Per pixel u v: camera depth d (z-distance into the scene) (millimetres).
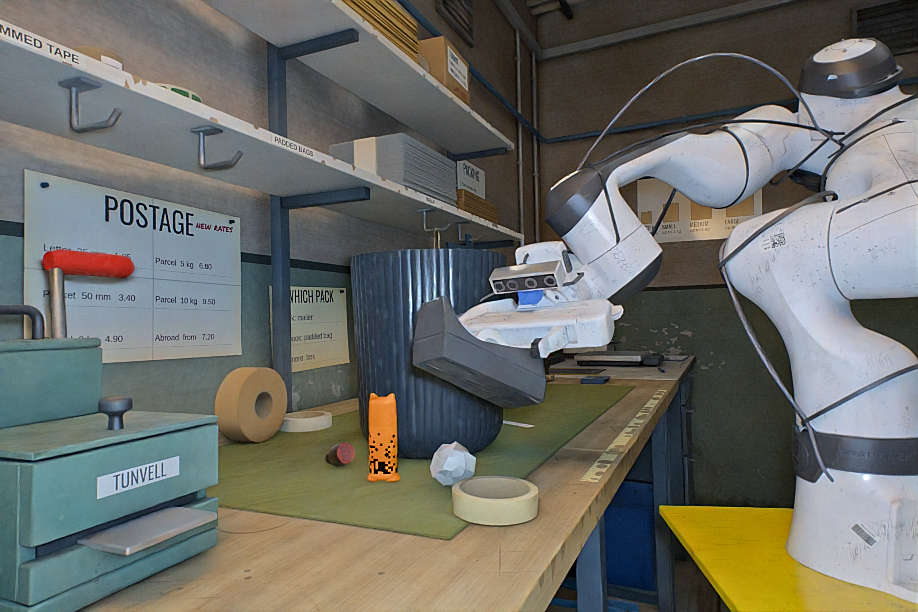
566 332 657
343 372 1604
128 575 462
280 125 1326
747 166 817
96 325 981
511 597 438
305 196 1291
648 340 3178
